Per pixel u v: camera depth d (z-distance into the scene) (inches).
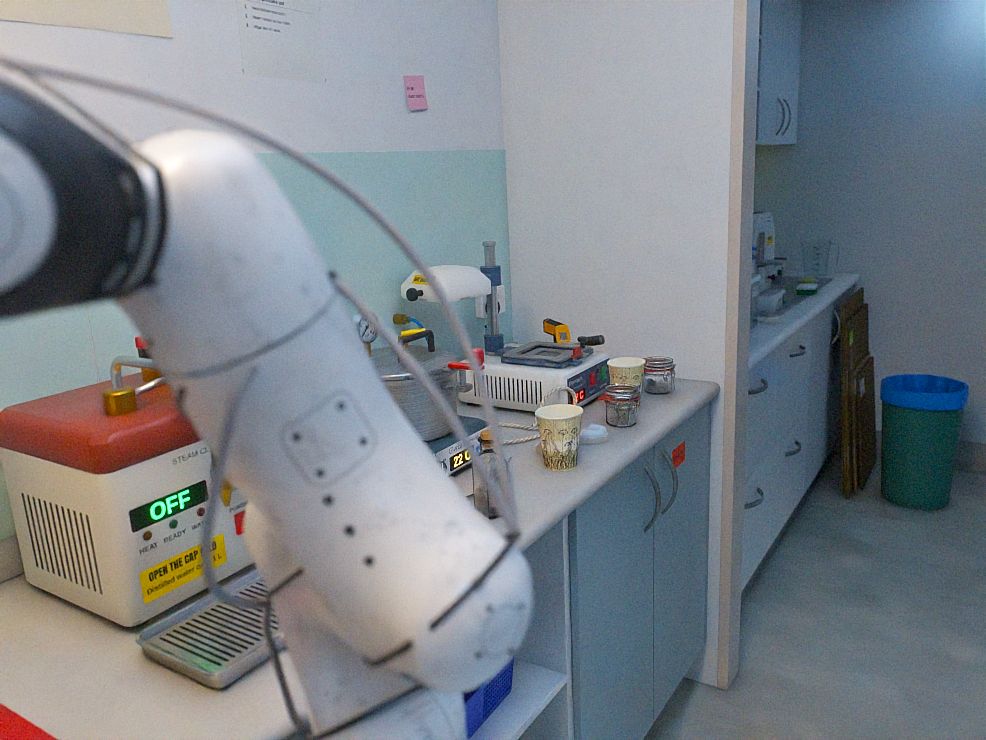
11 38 44.47
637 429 67.02
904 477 128.57
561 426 57.43
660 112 76.86
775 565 113.62
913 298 142.03
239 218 15.80
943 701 84.09
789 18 134.37
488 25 82.56
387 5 69.61
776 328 103.24
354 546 17.99
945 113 133.05
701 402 75.36
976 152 131.95
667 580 74.59
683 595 79.05
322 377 17.35
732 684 88.47
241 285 15.93
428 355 58.39
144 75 51.30
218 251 15.62
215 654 36.57
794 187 148.59
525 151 85.77
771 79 128.77
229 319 16.02
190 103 16.58
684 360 81.37
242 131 17.07
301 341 16.89
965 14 128.49
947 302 139.28
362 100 68.14
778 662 91.90
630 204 80.67
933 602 102.44
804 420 119.40
